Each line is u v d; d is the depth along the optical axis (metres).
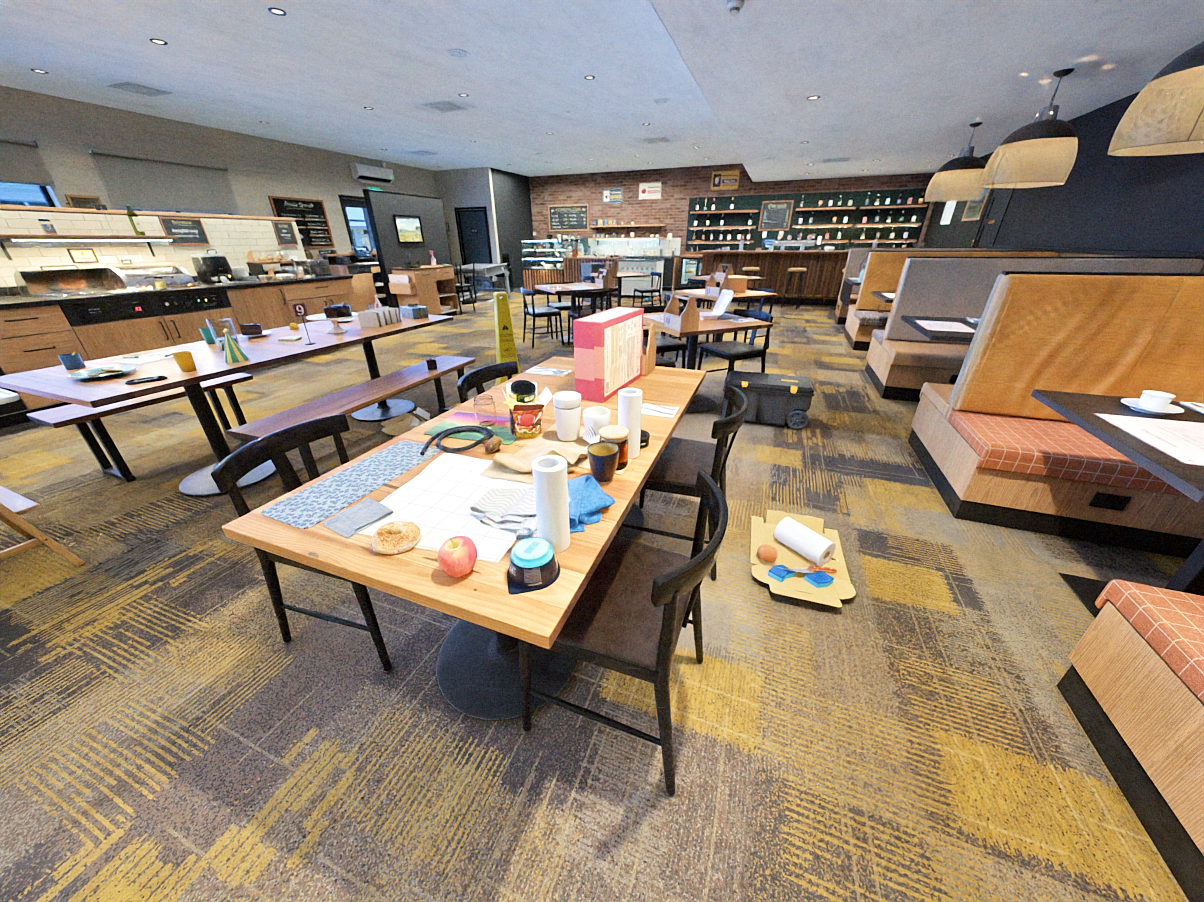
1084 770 1.187
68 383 1.976
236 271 4.988
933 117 5.083
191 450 3.020
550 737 1.267
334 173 9.050
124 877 1.000
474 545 0.830
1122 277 1.961
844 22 2.814
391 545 0.883
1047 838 1.054
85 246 4.104
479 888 0.976
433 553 0.893
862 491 2.483
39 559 1.996
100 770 1.201
